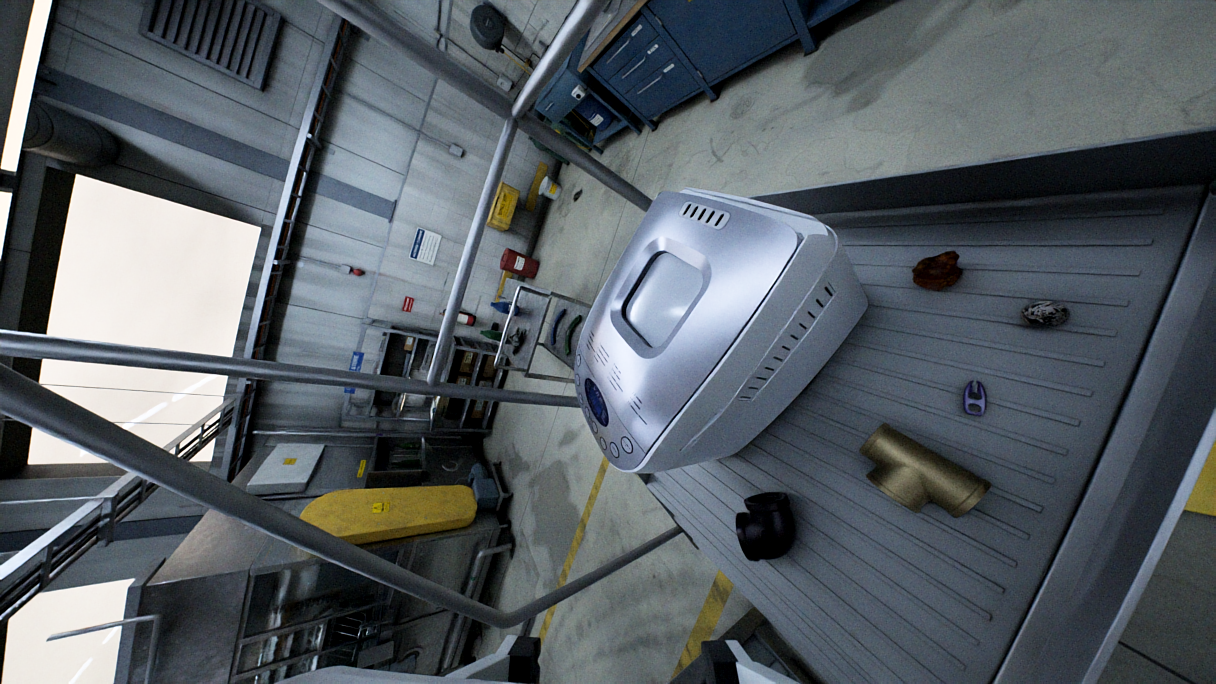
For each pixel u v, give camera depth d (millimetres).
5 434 2202
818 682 900
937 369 298
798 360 307
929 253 323
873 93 1178
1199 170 192
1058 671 186
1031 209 266
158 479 307
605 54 1917
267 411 3151
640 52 1817
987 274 282
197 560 1710
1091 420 217
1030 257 261
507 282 2531
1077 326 232
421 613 2570
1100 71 716
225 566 1736
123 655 1578
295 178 2693
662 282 334
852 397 354
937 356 300
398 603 2432
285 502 2293
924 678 253
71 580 2554
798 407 401
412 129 3309
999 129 855
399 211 3439
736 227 249
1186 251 200
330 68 2672
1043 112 786
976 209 298
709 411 276
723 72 1759
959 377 283
